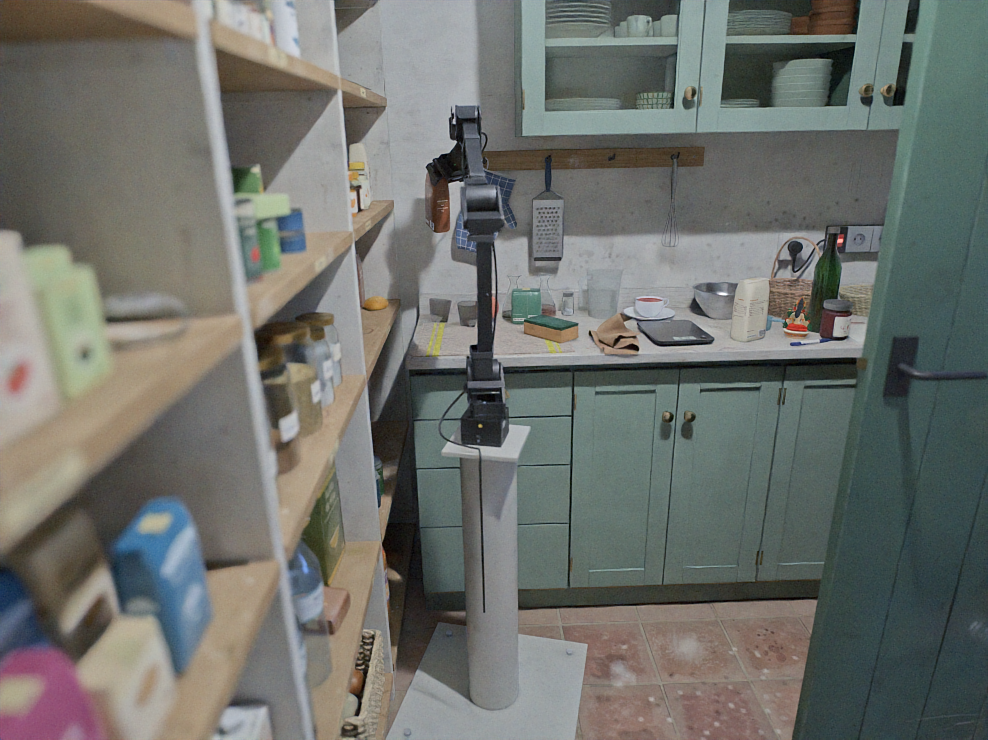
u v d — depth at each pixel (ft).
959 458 4.240
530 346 6.077
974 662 4.803
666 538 6.695
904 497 4.337
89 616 2.158
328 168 4.411
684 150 6.837
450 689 6.025
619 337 6.099
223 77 3.259
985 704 4.939
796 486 6.545
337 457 5.132
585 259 7.256
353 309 4.739
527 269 7.279
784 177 7.008
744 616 6.914
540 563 6.748
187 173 2.223
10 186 2.222
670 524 6.628
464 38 6.491
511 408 6.163
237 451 2.574
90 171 2.213
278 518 2.776
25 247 2.292
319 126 4.321
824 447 6.406
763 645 6.511
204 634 2.294
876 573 4.539
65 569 2.049
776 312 6.868
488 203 4.578
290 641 2.895
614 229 7.153
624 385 6.112
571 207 7.065
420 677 6.168
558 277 7.317
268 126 4.313
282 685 2.970
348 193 4.501
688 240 7.211
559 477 6.419
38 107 2.142
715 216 7.130
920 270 3.829
